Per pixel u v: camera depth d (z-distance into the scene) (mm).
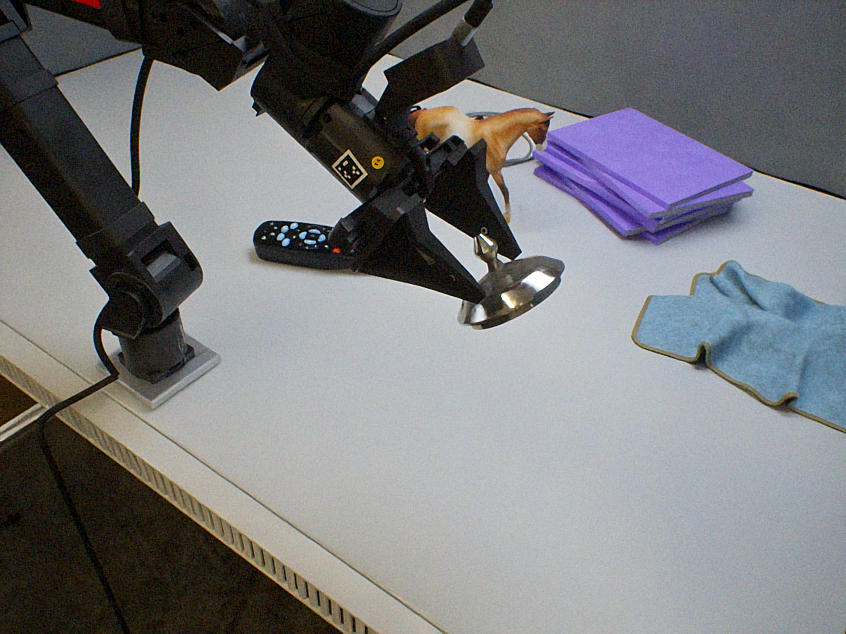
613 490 671
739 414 749
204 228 962
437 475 676
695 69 1120
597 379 779
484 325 491
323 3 424
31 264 889
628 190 970
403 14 1373
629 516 650
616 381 778
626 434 723
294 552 614
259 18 442
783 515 658
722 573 612
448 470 681
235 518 636
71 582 1476
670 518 651
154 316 668
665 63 1142
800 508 664
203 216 983
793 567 619
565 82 1256
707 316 838
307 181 1062
